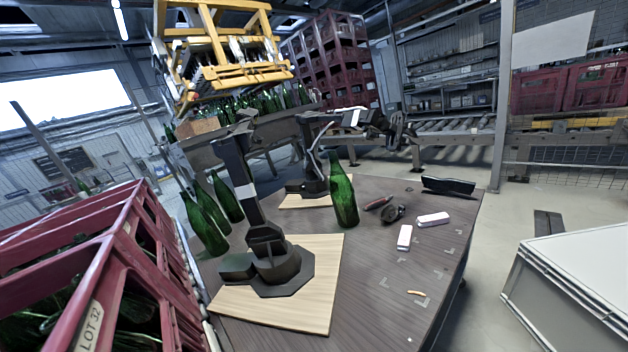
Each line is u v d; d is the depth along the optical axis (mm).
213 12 1532
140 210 564
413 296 384
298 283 478
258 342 369
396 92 6061
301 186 1032
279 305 434
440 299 359
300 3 6561
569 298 469
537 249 566
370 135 641
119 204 509
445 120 2454
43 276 239
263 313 422
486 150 2252
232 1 1479
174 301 353
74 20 4068
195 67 1689
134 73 5799
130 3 4166
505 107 1195
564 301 485
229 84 1569
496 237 1069
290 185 1050
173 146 1704
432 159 2445
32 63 4265
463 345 649
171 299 346
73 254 261
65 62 4679
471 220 538
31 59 4248
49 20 3789
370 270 484
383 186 903
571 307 466
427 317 335
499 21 3545
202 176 1542
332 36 2275
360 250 564
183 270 616
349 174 1113
